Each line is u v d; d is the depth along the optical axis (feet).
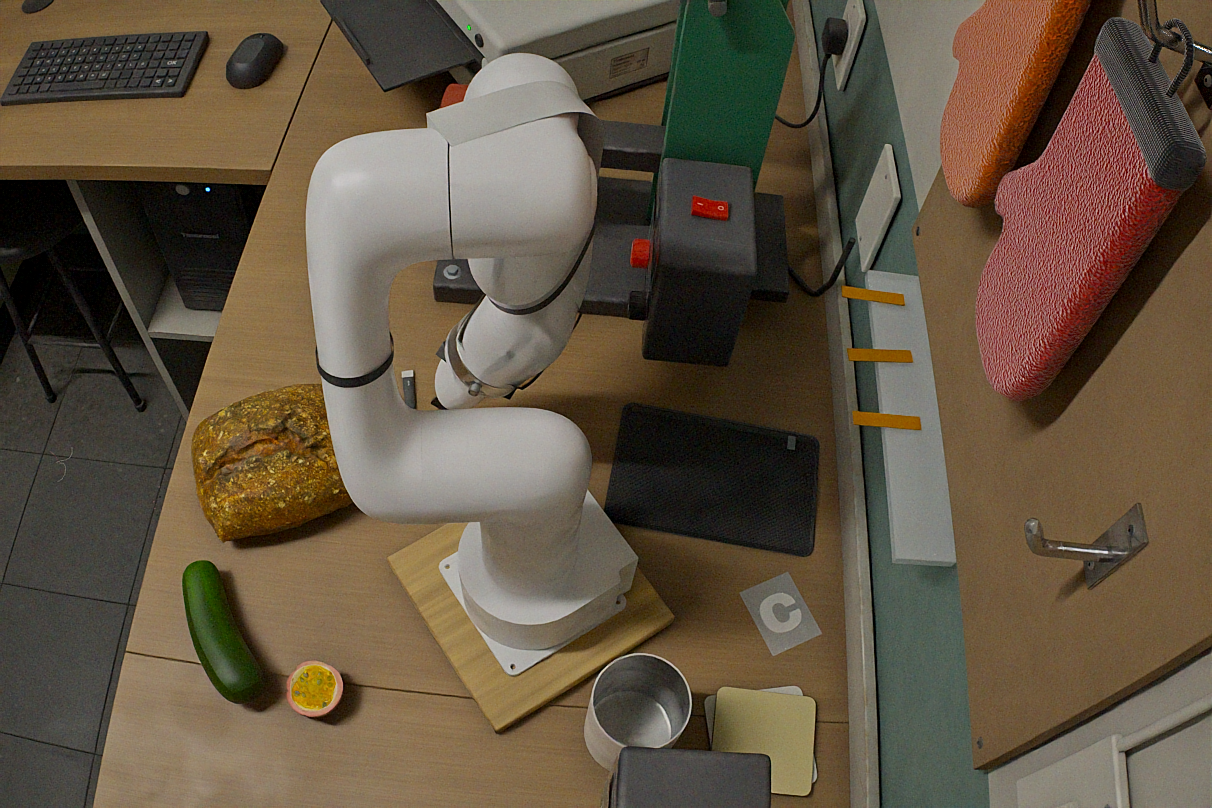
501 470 2.139
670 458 3.263
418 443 2.131
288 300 3.510
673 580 3.062
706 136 3.025
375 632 2.903
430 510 2.159
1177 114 1.197
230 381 3.316
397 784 2.674
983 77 1.865
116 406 6.419
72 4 4.432
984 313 1.826
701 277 2.883
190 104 4.034
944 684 2.282
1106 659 1.467
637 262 3.292
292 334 3.434
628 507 3.160
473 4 3.719
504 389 2.771
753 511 3.183
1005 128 1.773
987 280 1.819
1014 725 1.770
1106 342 1.573
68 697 5.357
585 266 2.678
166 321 5.166
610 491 3.186
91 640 5.560
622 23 3.836
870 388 3.170
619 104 4.169
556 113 1.872
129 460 6.216
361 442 2.040
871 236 3.145
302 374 3.351
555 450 2.161
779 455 3.298
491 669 2.822
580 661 2.854
